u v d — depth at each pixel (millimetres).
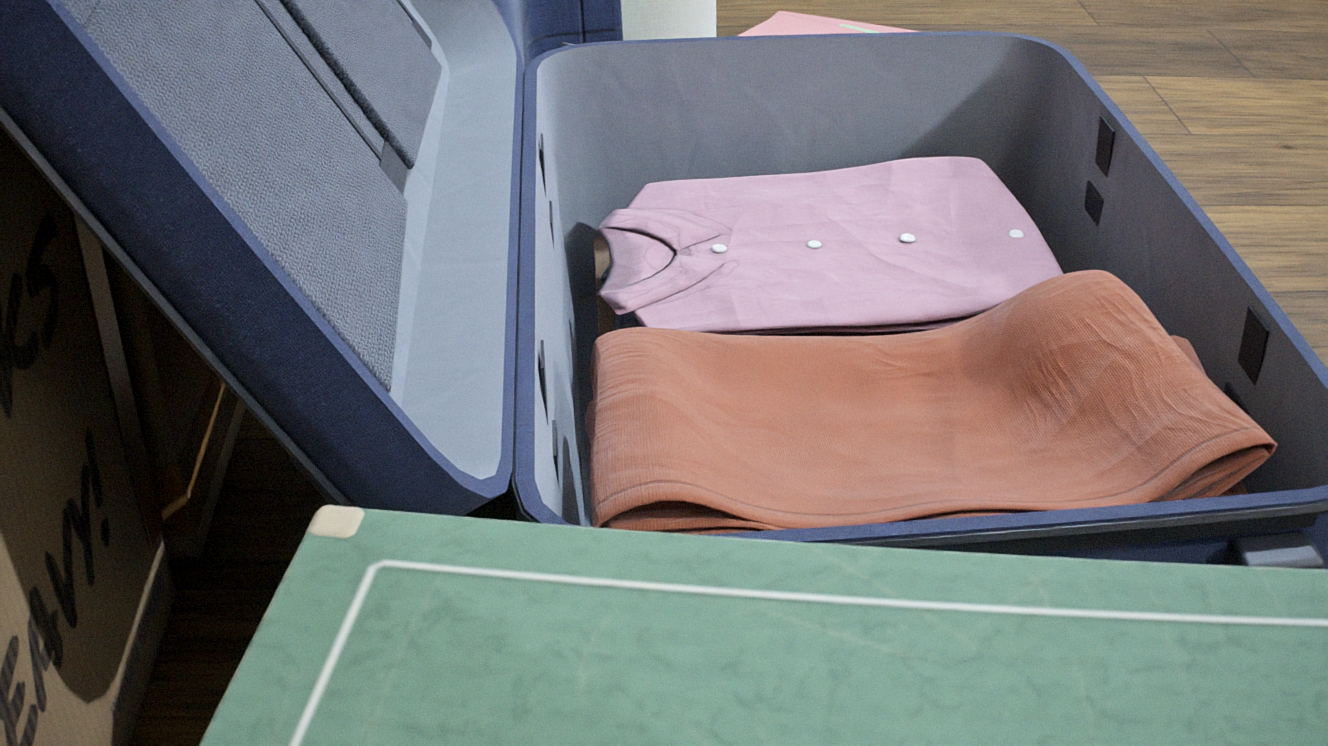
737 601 266
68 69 465
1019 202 1101
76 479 694
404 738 238
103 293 735
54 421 667
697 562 275
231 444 965
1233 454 672
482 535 283
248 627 827
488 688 248
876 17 1658
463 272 755
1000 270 926
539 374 713
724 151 1088
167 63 594
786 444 758
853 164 1098
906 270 936
